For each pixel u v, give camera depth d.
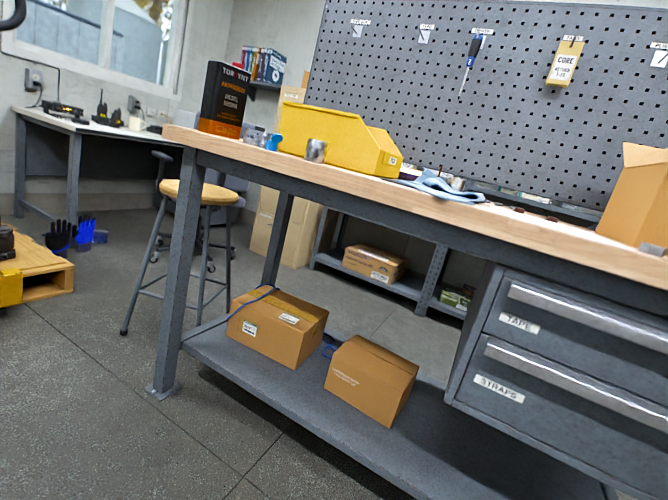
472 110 1.142
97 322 1.421
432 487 0.834
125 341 1.351
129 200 3.012
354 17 1.287
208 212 1.299
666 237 0.615
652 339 0.516
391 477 0.847
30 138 2.192
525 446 1.052
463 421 1.097
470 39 1.120
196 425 1.059
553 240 0.548
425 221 0.689
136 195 3.057
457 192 0.781
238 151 0.816
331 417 0.980
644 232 0.627
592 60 0.984
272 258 1.514
